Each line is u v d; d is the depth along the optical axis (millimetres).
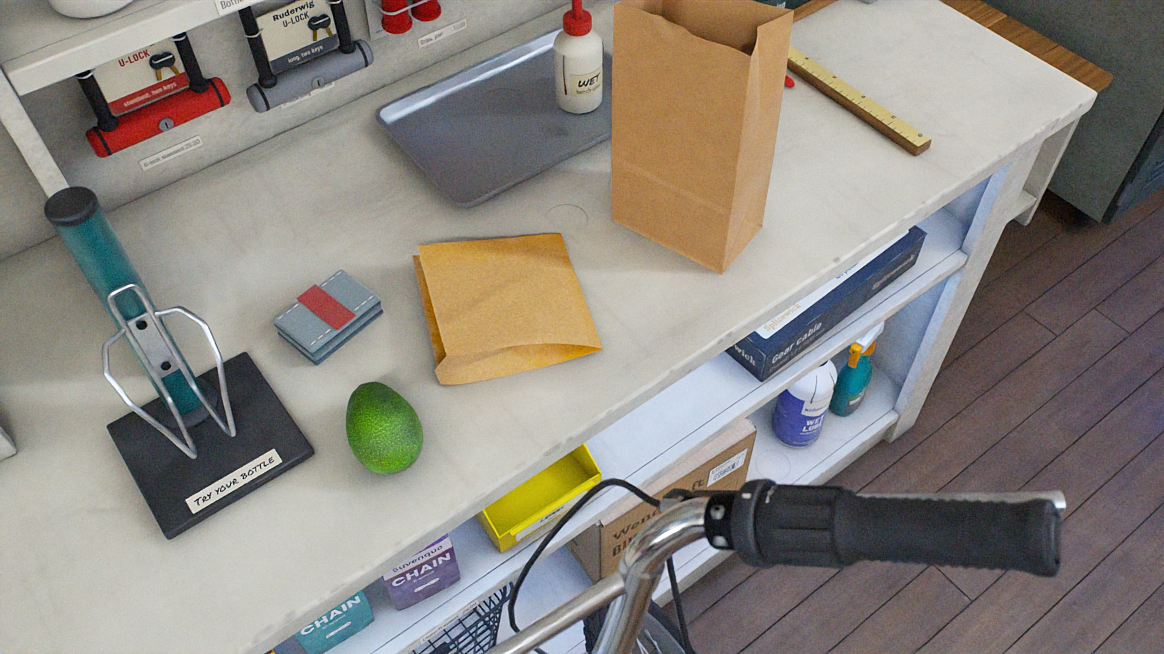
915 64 1316
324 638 1098
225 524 914
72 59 758
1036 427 1915
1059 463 1866
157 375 894
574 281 1079
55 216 750
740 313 1058
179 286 1096
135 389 1011
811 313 1335
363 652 1123
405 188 1187
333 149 1232
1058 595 1705
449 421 980
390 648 1125
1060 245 2208
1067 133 2034
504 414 984
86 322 1067
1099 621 1675
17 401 1004
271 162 1220
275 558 892
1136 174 2037
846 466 1868
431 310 1056
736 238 1088
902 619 1684
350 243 1132
